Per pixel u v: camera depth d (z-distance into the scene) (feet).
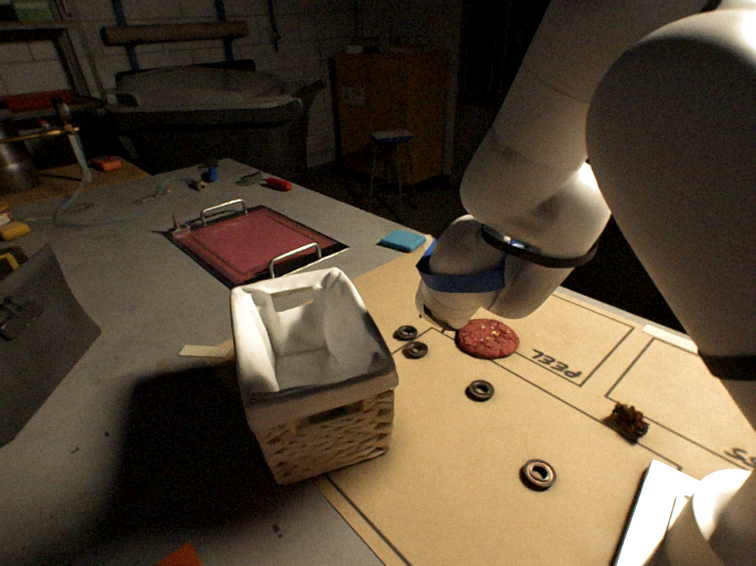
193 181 4.543
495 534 1.398
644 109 0.574
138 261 3.149
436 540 1.389
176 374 2.107
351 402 1.398
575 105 0.935
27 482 1.631
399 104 11.260
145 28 9.329
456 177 12.716
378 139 9.959
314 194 4.225
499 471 1.590
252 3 11.021
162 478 1.623
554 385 1.944
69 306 2.252
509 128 1.052
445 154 12.675
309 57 12.645
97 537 1.443
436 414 1.829
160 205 4.128
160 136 6.099
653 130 0.571
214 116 5.767
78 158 4.700
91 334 2.348
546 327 2.303
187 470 1.648
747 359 0.587
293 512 1.491
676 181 0.568
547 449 1.662
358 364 1.682
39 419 1.895
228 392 1.990
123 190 4.558
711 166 0.537
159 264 3.097
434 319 1.662
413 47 10.705
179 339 2.343
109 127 9.959
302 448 1.483
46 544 1.430
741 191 0.525
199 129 6.015
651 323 2.303
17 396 1.857
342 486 1.563
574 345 2.170
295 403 1.314
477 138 11.666
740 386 0.624
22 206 4.255
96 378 2.105
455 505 1.486
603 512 1.446
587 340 2.199
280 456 1.469
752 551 1.031
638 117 0.581
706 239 0.567
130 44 9.332
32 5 7.531
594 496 1.494
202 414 1.883
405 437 1.735
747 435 1.681
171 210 4.004
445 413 1.831
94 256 3.247
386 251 3.133
